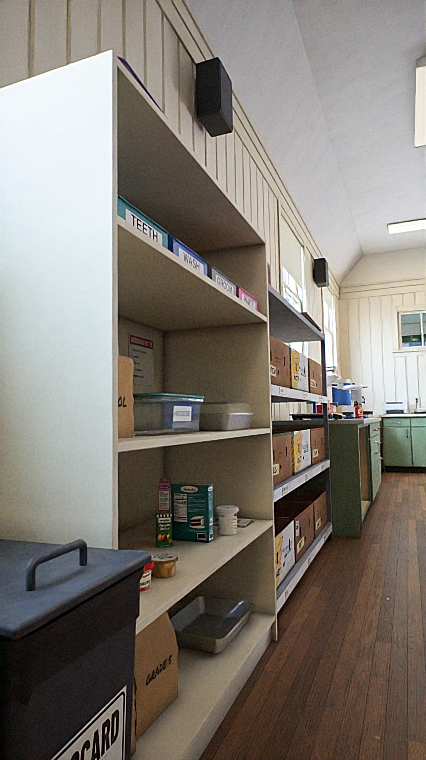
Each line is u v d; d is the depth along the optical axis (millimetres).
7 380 1030
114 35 1979
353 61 3778
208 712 1292
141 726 1205
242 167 3565
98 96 992
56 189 1016
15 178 1061
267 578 1944
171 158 1369
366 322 8226
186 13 2627
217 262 2120
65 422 967
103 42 1900
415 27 3457
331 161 5161
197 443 2097
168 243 1284
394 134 4769
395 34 3518
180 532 1651
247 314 1859
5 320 1044
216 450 2062
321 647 1854
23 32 1488
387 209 6502
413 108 4370
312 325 3176
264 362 2010
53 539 959
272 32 3278
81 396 957
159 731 1217
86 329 964
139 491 1946
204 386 2103
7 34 1425
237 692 1541
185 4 2600
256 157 3849
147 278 1362
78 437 953
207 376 2101
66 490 955
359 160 5242
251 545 1978
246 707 1478
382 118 4509
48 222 1018
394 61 3786
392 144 4945
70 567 766
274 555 1946
